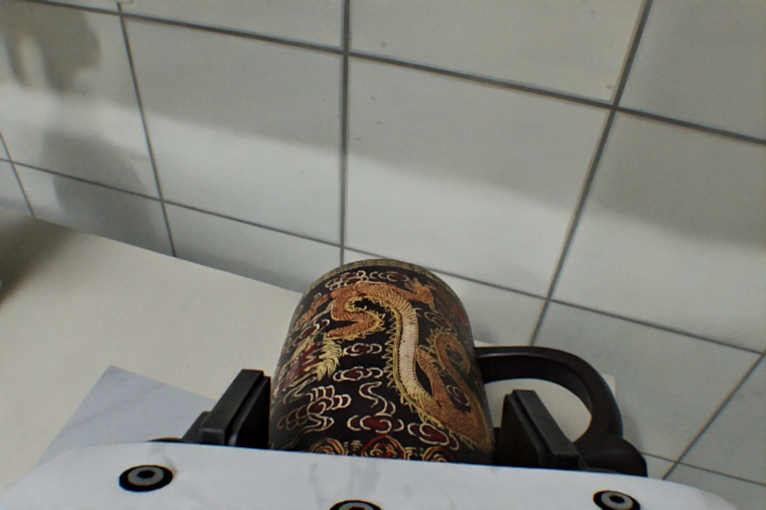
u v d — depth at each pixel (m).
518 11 0.298
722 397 0.429
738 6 0.265
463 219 0.394
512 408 0.142
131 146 0.441
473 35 0.313
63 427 0.323
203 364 0.362
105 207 0.496
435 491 0.073
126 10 0.364
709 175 0.323
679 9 0.274
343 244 0.442
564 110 0.325
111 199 0.487
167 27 0.364
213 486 0.070
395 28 0.323
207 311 0.392
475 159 0.362
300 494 0.070
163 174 0.450
